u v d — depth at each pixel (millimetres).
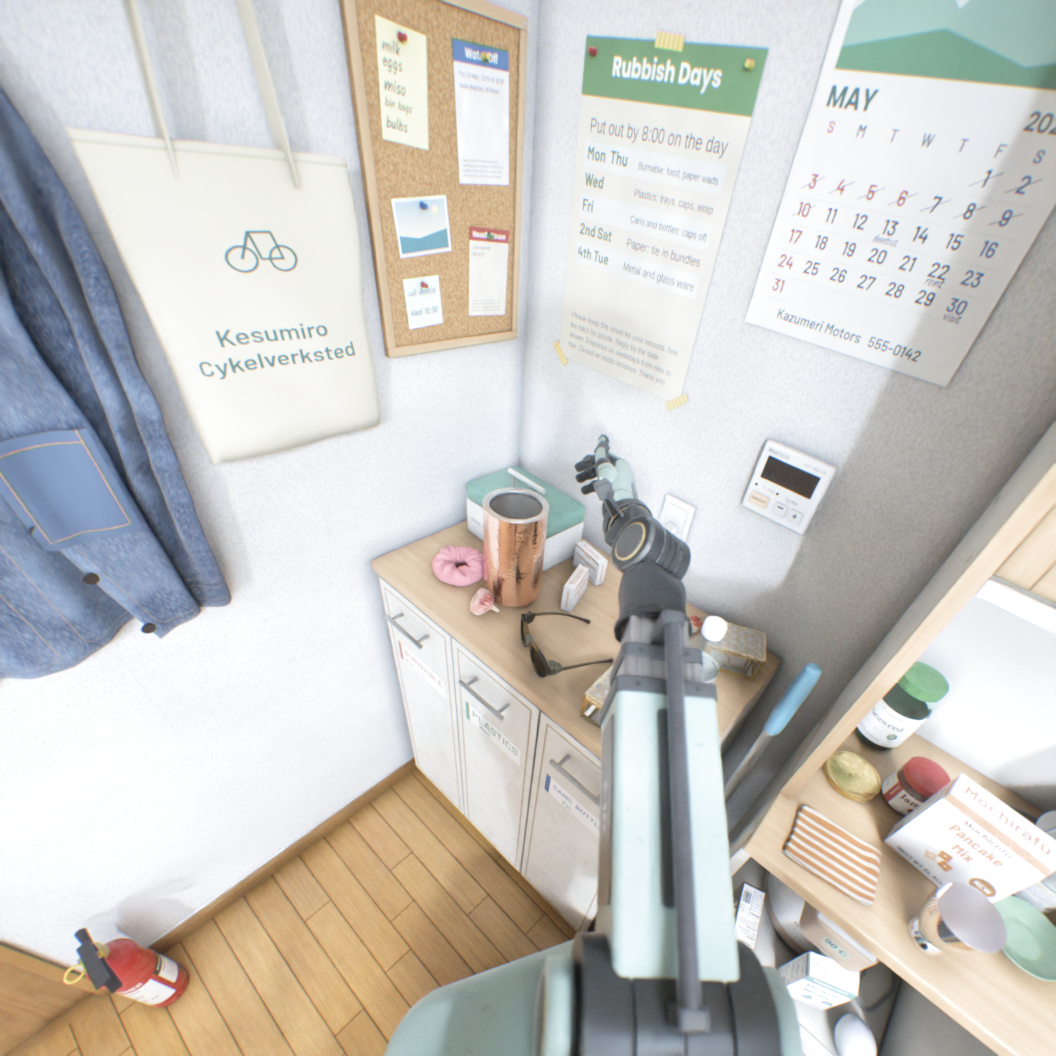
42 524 577
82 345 525
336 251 659
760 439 824
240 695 994
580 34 716
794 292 692
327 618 1055
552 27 735
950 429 653
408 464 999
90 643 695
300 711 1140
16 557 577
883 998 902
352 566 1031
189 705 922
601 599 1046
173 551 726
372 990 1223
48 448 555
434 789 1613
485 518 874
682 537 1013
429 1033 443
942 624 488
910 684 738
